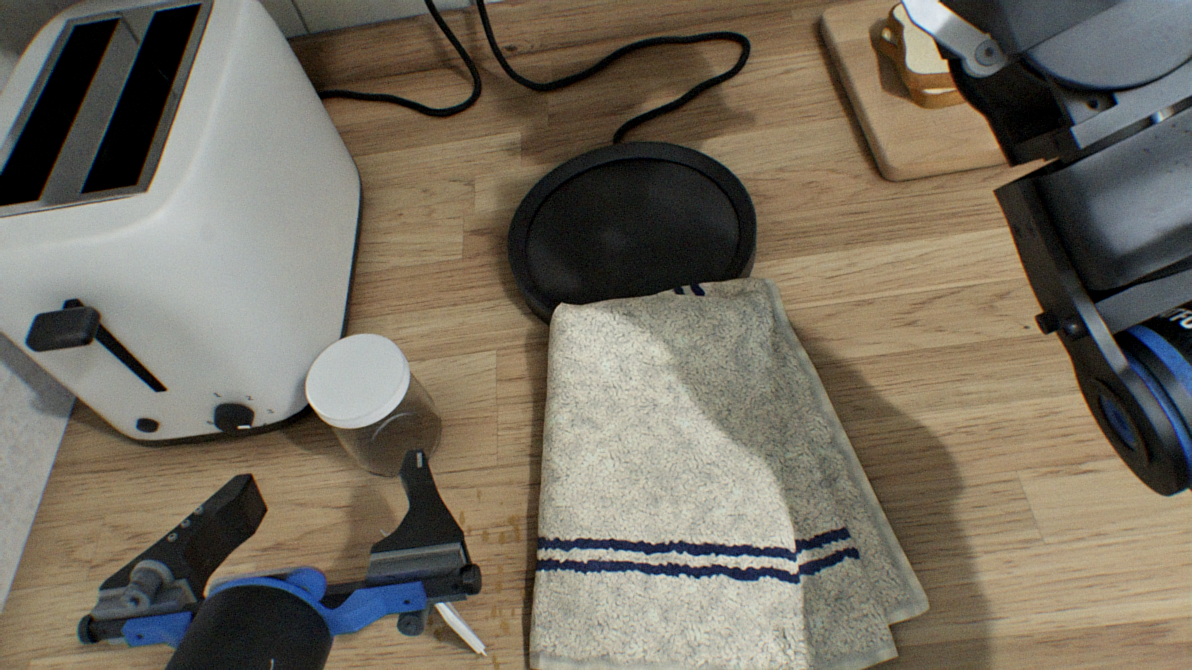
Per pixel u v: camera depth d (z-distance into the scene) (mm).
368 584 357
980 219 589
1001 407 506
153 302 452
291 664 316
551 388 523
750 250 574
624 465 484
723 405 503
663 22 755
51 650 505
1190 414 265
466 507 519
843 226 603
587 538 463
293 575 340
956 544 463
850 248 591
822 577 448
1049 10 249
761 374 509
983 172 613
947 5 294
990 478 482
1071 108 260
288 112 557
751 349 515
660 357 516
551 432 509
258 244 493
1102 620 431
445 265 637
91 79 556
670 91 714
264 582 337
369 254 655
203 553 406
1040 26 251
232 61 503
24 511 553
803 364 537
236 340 492
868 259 583
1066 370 513
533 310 591
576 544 463
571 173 650
